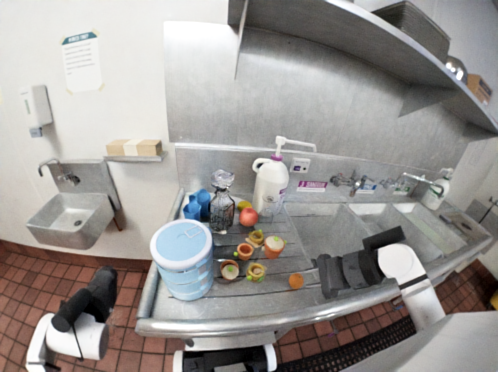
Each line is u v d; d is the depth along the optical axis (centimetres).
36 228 51.0
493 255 120.8
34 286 85.1
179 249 35.2
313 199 97.7
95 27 42.5
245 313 42.0
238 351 77.1
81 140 66.6
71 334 16.6
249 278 47.7
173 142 75.7
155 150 66.8
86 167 69.6
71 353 15.3
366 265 31.4
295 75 65.8
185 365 65.9
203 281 38.5
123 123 67.0
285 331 81.2
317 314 40.3
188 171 81.9
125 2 40.3
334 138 85.2
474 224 91.3
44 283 91.1
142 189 87.5
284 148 85.2
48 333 14.5
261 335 81.0
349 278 33.7
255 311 42.7
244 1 34.7
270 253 55.6
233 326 36.2
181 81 61.7
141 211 95.8
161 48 53.5
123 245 110.9
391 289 46.3
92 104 59.3
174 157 80.2
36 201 78.9
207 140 77.6
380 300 46.3
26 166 65.3
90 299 23.7
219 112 71.2
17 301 68.6
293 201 93.3
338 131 83.1
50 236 54.5
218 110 70.6
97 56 49.1
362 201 103.0
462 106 60.4
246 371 37.2
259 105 71.7
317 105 74.3
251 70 63.0
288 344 95.4
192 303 42.3
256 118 74.8
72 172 67.2
